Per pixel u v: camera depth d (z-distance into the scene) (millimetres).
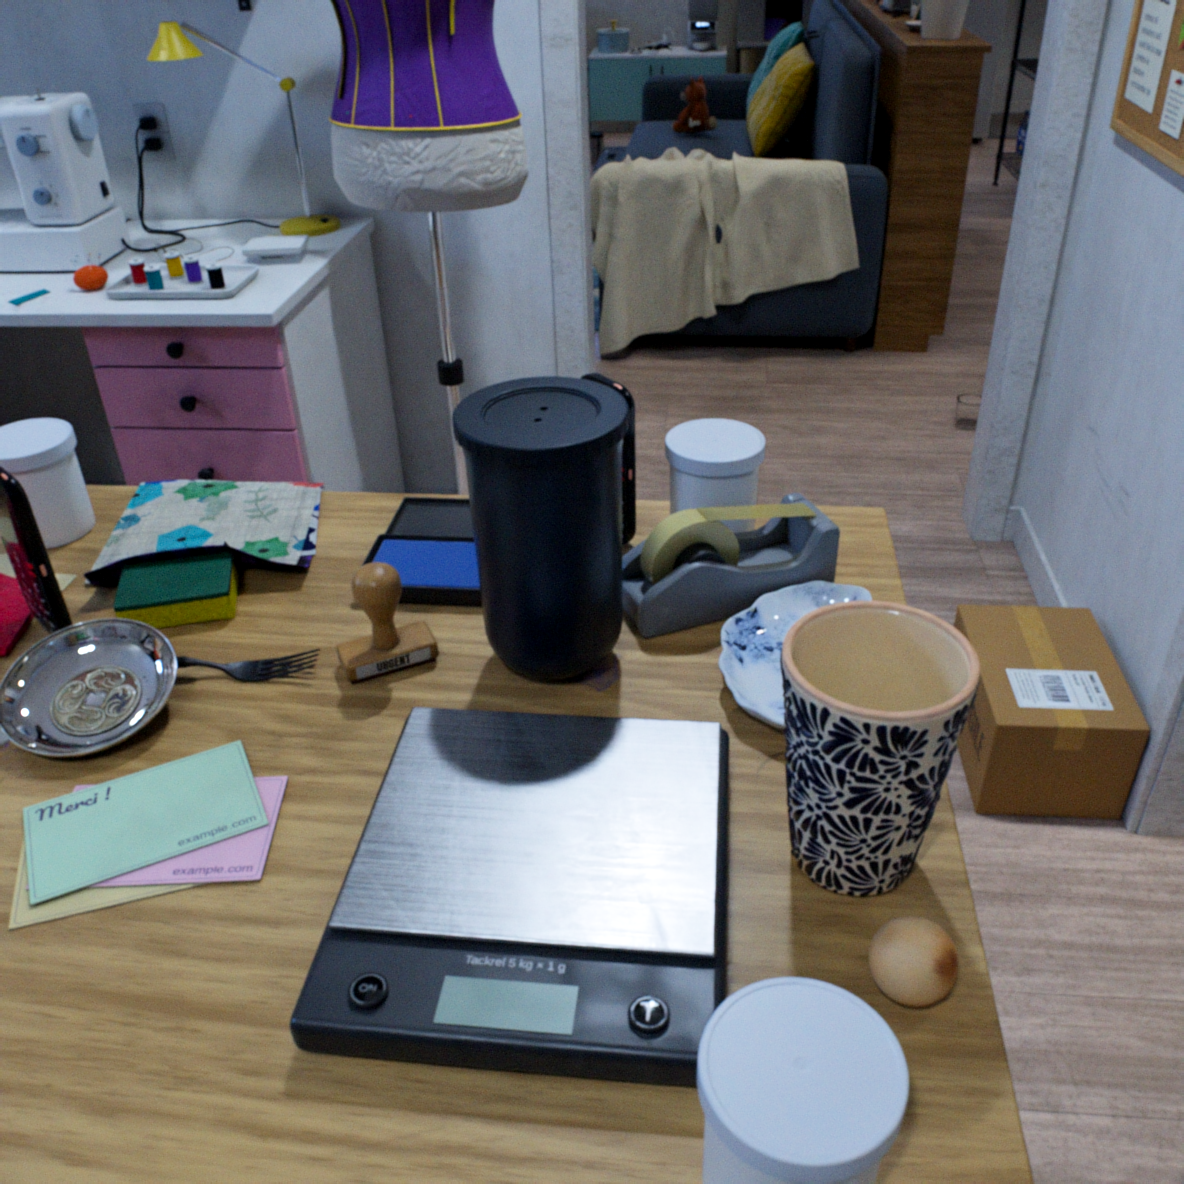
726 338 3688
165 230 2229
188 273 1899
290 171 2250
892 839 509
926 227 3313
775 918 532
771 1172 352
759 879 553
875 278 3382
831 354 3541
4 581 791
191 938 531
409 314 2399
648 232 3357
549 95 2098
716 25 6463
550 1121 447
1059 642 1867
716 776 572
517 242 2282
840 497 2732
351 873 523
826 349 3579
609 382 771
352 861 539
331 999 470
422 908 504
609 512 627
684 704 672
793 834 545
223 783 618
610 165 3311
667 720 612
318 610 771
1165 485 1697
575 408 626
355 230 2190
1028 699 1741
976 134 6187
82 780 629
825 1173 347
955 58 3043
